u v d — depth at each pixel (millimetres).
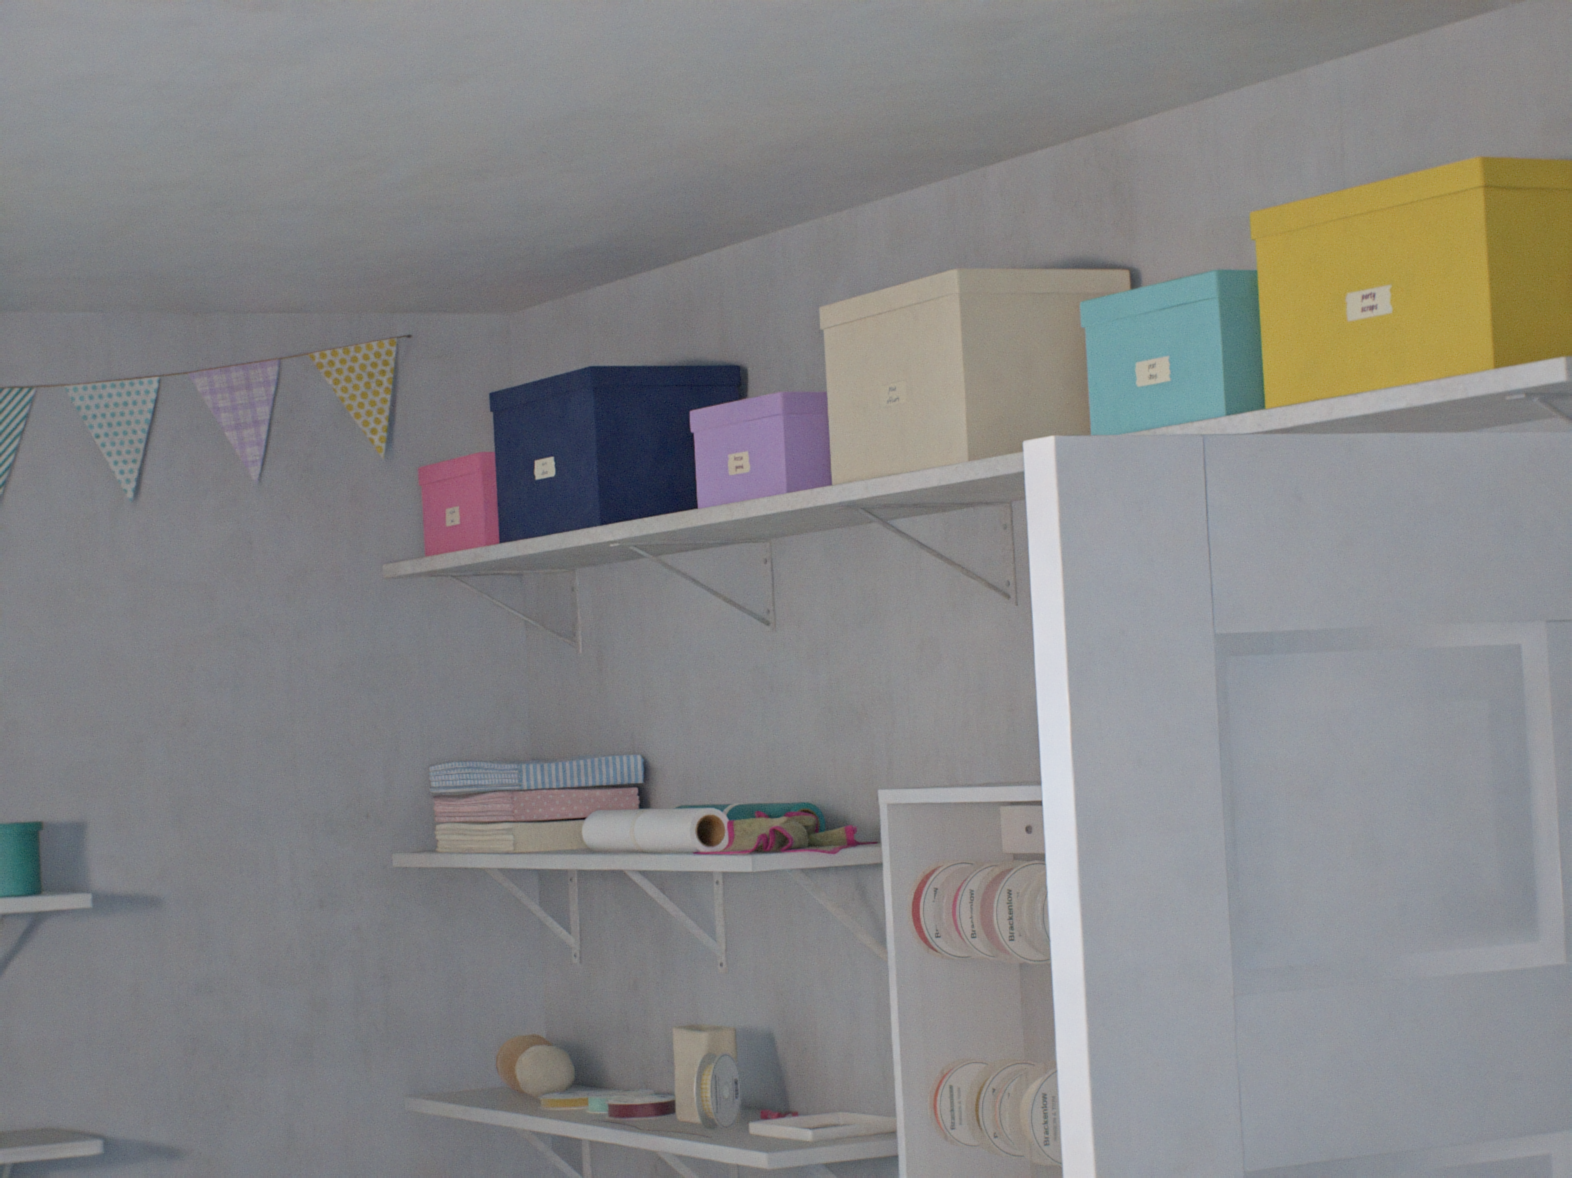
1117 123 3843
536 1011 5185
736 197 4225
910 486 3790
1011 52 3406
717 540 4526
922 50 3373
